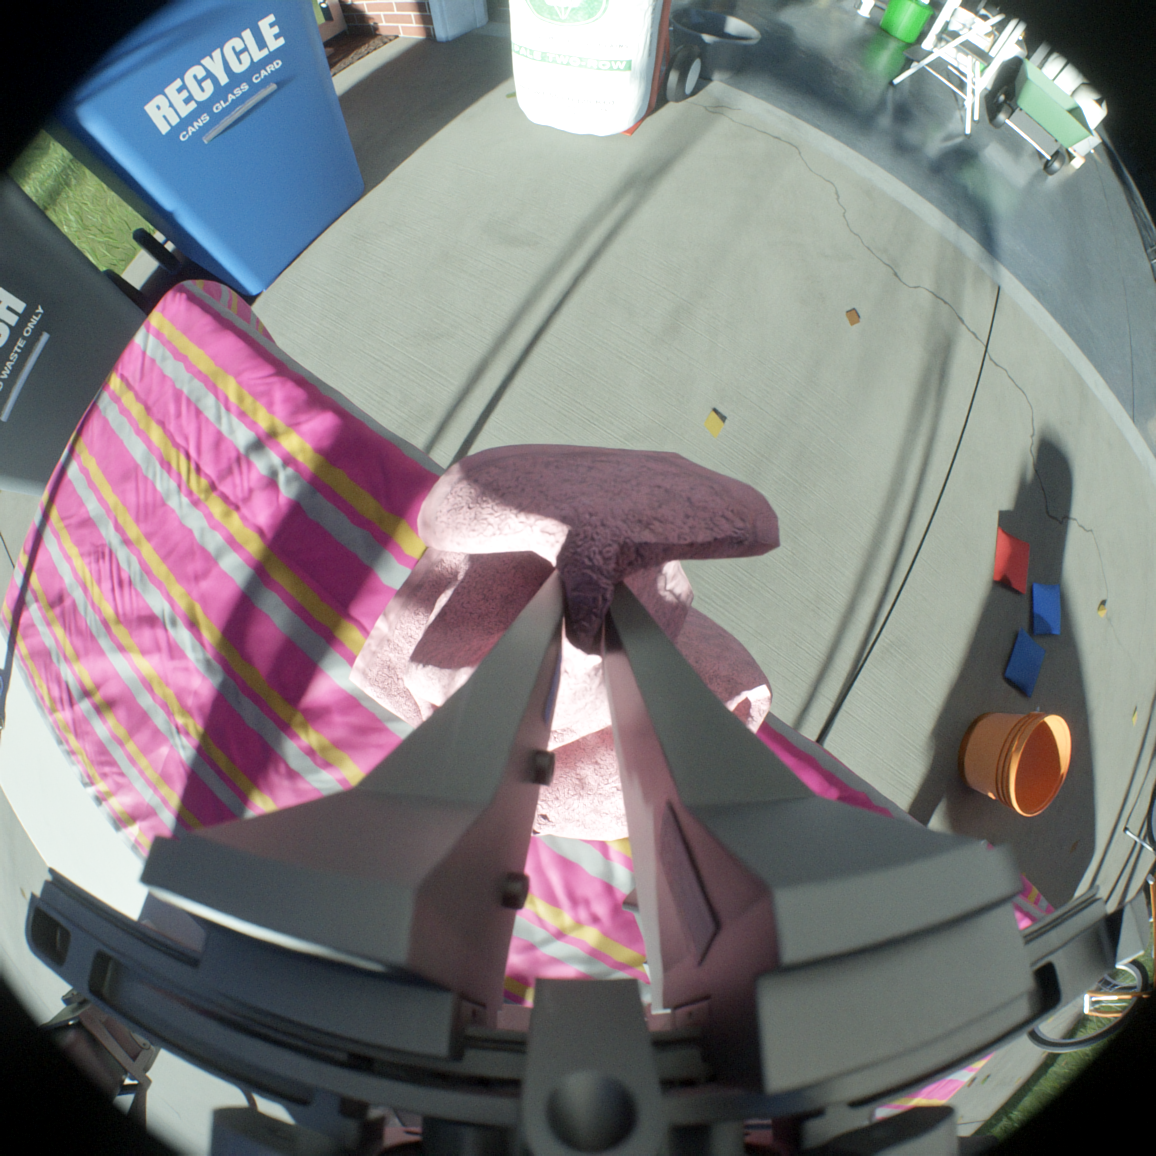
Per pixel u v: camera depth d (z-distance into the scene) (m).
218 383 0.305
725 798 0.052
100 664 0.280
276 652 0.286
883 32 1.426
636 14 0.703
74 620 0.283
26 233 0.334
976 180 1.243
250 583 0.290
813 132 1.217
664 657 0.076
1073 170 1.372
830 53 1.323
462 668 0.167
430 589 0.281
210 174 0.652
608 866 0.277
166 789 0.273
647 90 1.015
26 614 0.281
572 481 0.110
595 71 0.899
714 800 0.052
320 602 0.290
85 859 0.260
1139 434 1.141
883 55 1.363
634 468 0.120
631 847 0.080
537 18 0.748
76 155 0.446
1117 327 1.201
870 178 1.198
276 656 0.286
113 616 0.285
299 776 0.278
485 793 0.052
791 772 0.055
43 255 0.404
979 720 0.996
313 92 0.683
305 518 0.295
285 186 0.867
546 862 0.277
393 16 1.152
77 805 0.266
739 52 1.065
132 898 0.259
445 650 0.219
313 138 0.809
